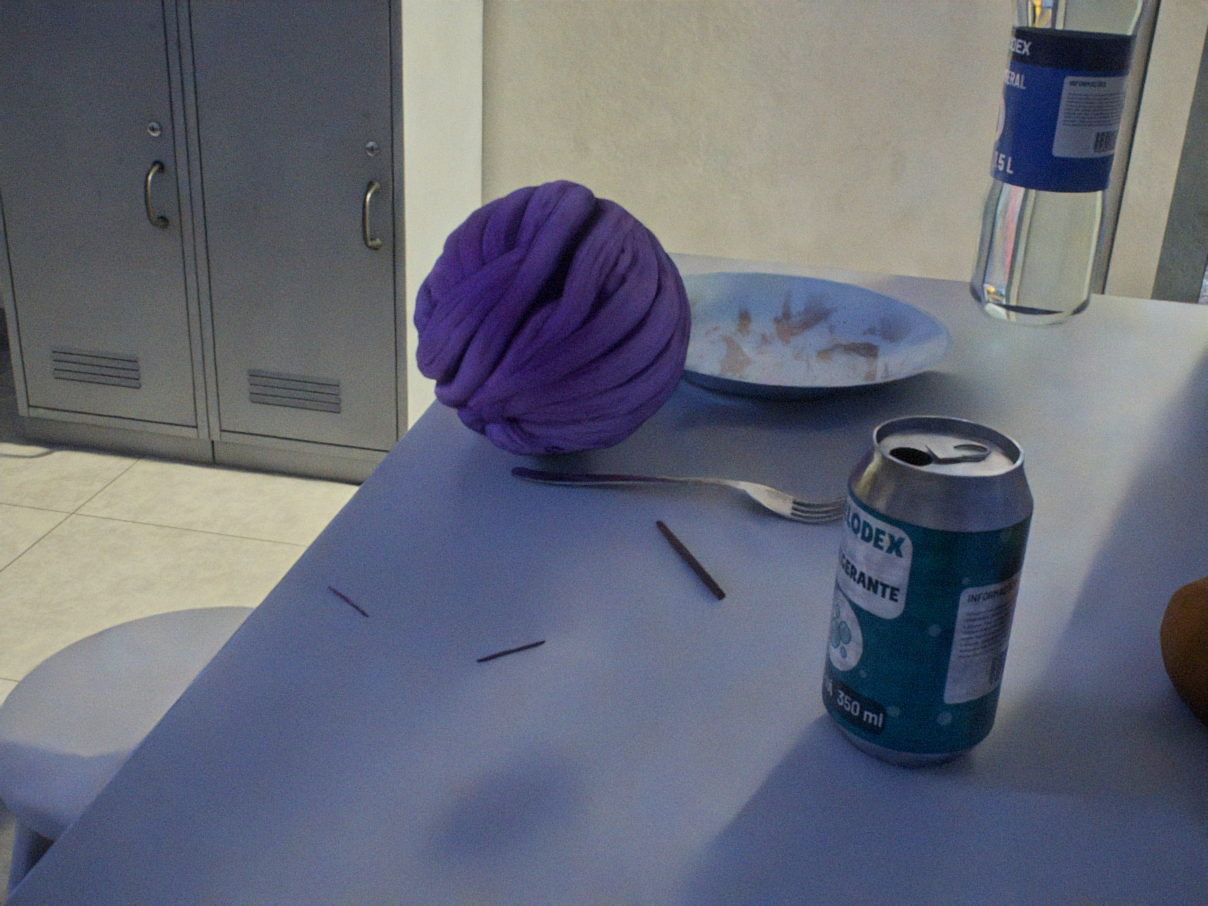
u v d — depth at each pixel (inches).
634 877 18.72
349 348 91.63
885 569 19.80
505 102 100.25
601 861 18.98
